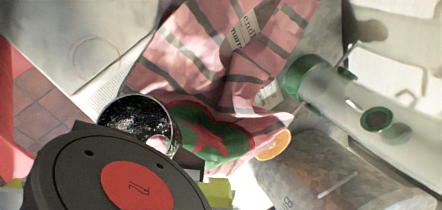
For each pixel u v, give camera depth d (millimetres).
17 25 290
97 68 345
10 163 385
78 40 319
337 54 483
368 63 475
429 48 382
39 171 72
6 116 565
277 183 552
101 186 79
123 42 338
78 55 328
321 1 408
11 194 199
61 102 1324
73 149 86
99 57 338
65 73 335
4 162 381
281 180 544
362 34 448
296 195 514
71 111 1369
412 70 417
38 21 294
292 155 543
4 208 205
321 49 462
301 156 532
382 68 457
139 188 87
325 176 492
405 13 377
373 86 499
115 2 310
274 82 467
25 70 1172
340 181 449
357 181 469
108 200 77
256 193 660
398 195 435
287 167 539
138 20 329
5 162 381
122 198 80
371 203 433
